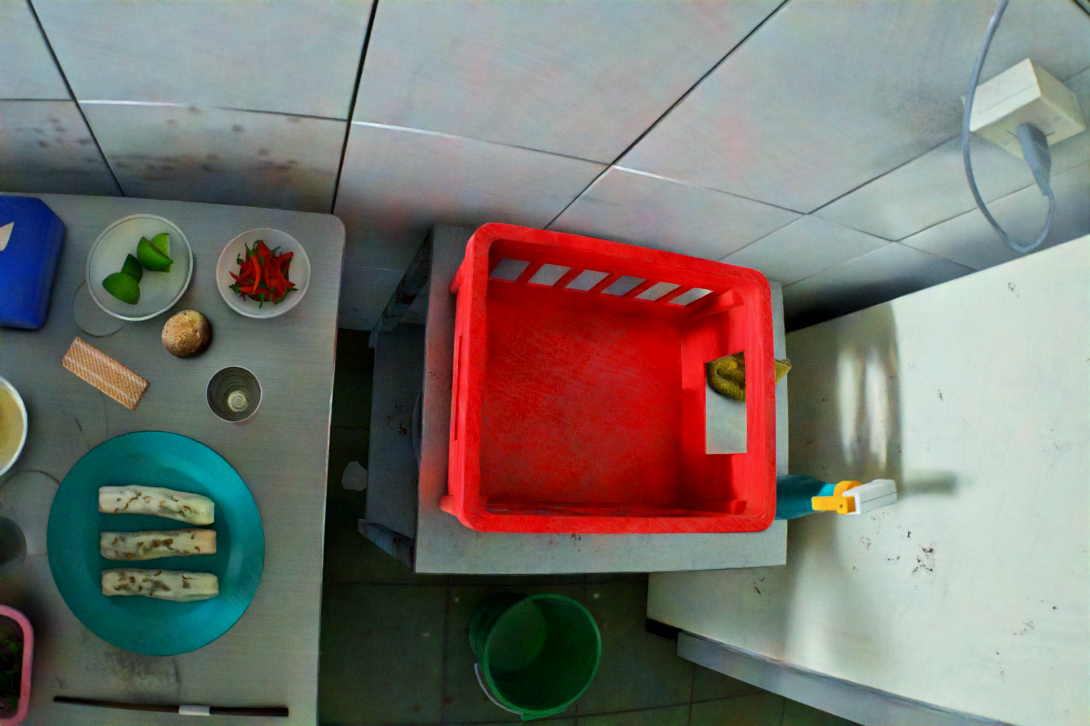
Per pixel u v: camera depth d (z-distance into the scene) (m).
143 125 0.552
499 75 0.480
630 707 1.382
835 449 0.892
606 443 0.767
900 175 0.549
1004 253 0.680
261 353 0.651
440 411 0.729
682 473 0.785
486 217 0.760
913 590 0.715
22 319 0.559
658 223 0.741
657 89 0.479
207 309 0.644
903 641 0.715
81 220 0.622
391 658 1.277
